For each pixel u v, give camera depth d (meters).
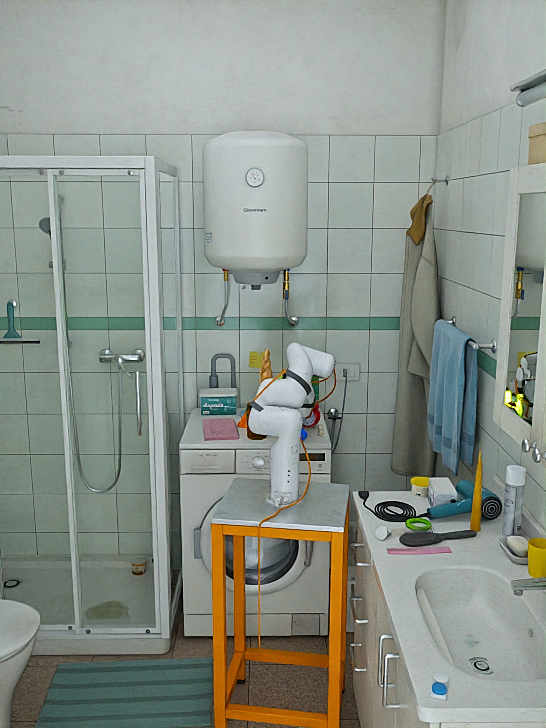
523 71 2.116
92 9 3.018
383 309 3.292
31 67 3.062
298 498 2.343
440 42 3.063
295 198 2.812
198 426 3.016
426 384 3.071
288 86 3.092
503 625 1.770
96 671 2.757
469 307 2.649
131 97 3.093
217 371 3.342
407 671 1.439
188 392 3.362
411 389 3.106
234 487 2.469
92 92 3.087
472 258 2.610
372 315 3.298
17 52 3.049
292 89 3.095
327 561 2.902
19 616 2.328
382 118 3.125
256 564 3.179
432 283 2.967
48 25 3.028
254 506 2.311
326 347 3.326
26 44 3.043
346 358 3.338
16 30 3.031
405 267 3.040
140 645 2.857
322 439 2.848
